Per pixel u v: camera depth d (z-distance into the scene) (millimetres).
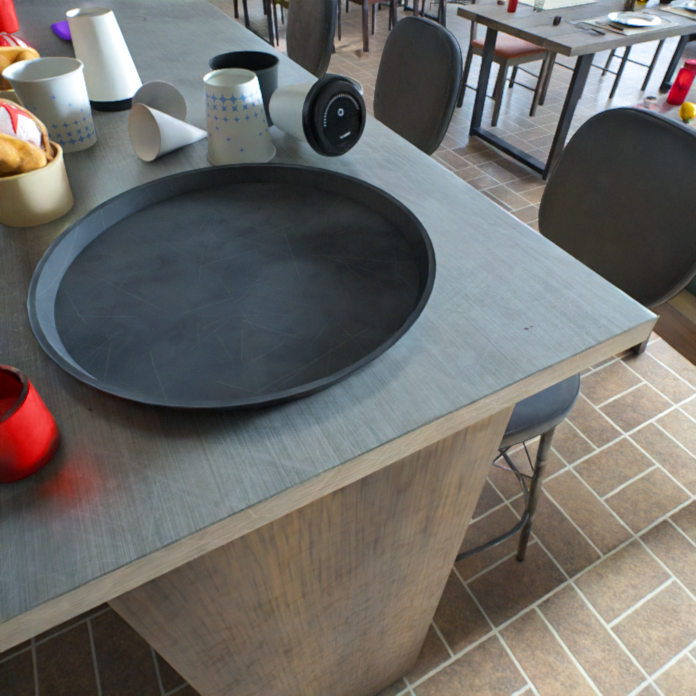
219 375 382
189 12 1170
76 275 467
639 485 1615
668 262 785
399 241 509
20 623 273
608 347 427
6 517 306
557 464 1667
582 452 1700
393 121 1330
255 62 716
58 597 275
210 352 399
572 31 2575
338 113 606
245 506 312
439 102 1161
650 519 1535
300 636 630
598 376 1939
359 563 563
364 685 1065
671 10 2875
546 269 484
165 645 453
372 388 379
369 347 404
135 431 351
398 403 369
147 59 926
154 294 449
